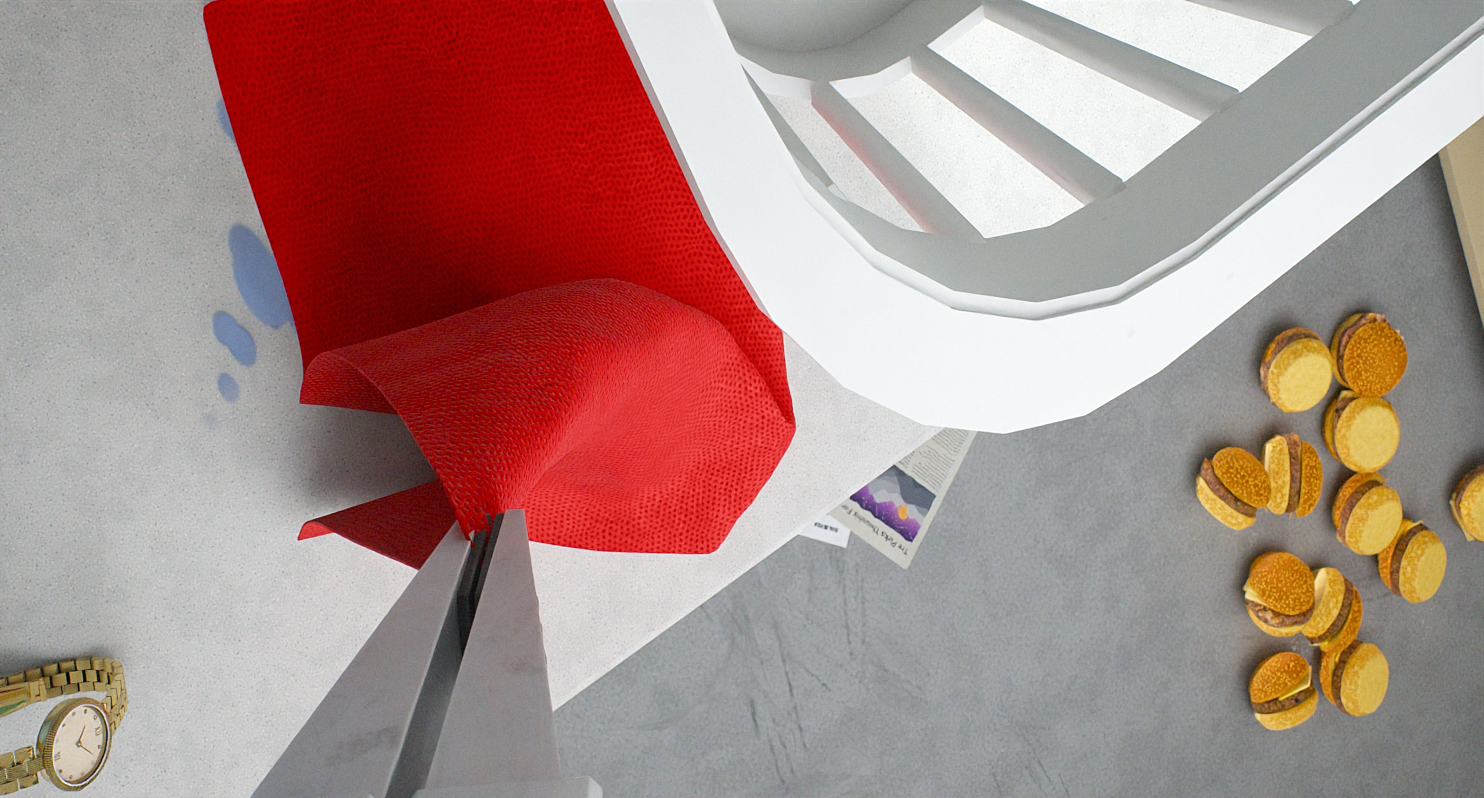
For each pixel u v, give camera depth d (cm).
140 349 43.3
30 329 42.3
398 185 41.5
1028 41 48.9
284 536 45.4
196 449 44.2
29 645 44.0
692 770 150.2
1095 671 161.1
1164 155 29.4
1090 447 155.5
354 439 45.5
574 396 31.1
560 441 29.9
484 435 27.0
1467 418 168.1
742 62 41.4
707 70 23.1
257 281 43.7
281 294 44.0
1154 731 164.7
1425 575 161.6
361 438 45.5
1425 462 167.7
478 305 42.4
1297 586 157.3
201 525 44.7
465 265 41.9
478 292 42.2
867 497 149.4
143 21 41.6
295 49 42.4
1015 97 49.2
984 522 153.8
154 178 42.5
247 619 45.6
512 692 18.6
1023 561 155.9
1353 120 26.5
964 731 158.0
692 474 47.4
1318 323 160.1
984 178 49.4
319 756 17.3
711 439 46.4
